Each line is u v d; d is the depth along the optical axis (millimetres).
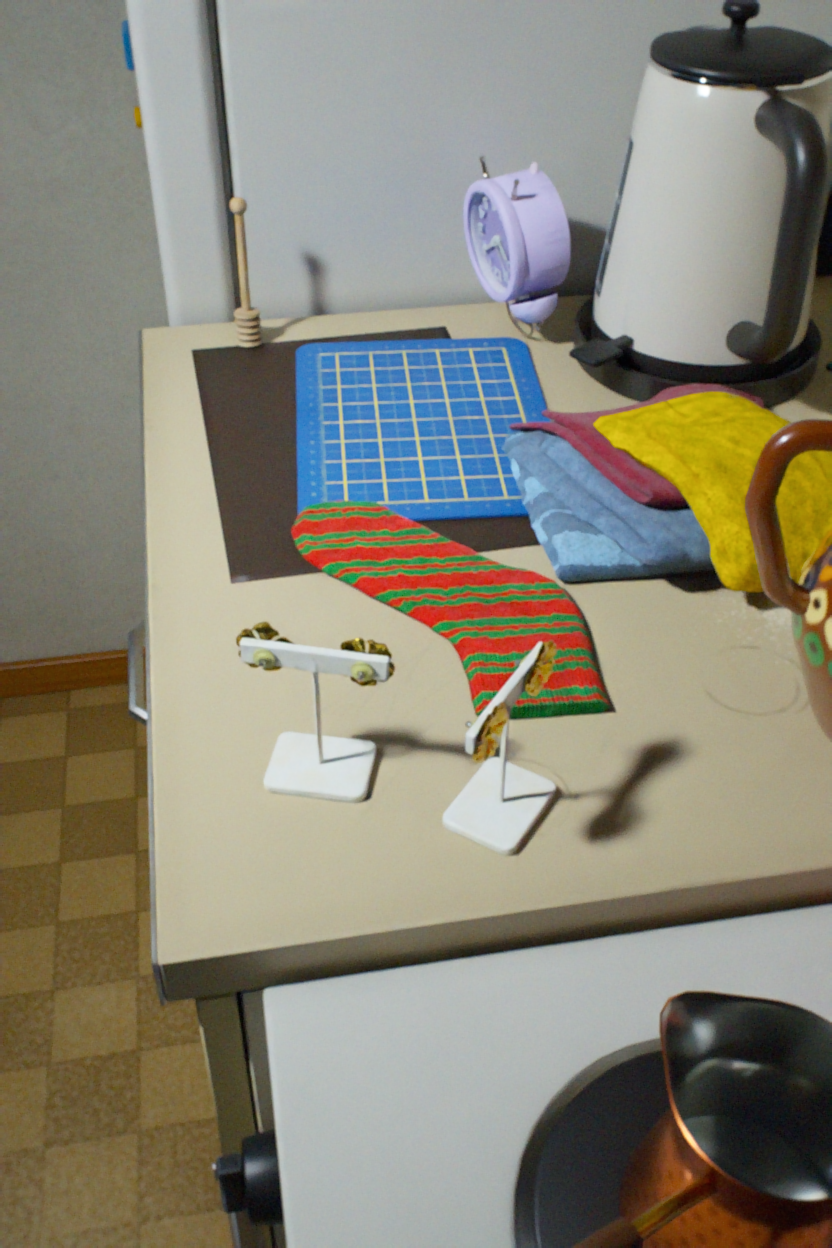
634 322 876
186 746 624
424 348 950
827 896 581
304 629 695
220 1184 532
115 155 1456
